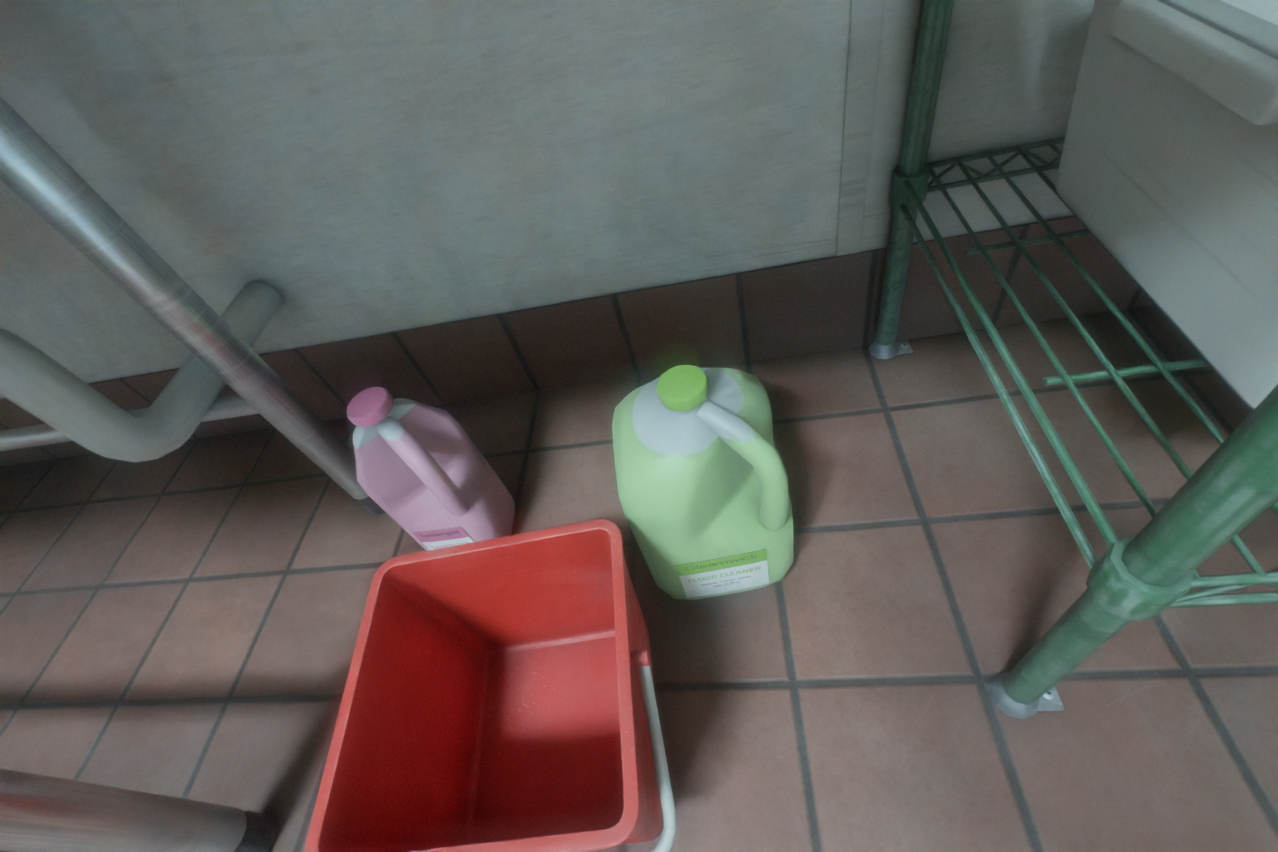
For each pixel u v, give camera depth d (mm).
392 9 492
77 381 490
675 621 585
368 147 585
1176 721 443
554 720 544
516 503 731
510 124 563
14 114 401
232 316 661
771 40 500
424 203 631
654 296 714
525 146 579
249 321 671
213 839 478
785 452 687
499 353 800
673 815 383
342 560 737
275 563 760
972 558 557
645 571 628
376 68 528
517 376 835
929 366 720
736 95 536
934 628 525
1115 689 465
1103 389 643
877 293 700
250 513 833
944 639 517
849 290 697
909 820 442
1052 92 525
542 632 582
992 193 601
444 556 471
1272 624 468
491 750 539
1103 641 344
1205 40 287
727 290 704
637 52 511
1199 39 290
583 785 503
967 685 490
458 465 630
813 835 449
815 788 468
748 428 443
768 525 507
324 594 709
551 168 596
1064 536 551
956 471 620
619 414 520
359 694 417
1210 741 431
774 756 489
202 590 759
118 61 531
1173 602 292
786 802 467
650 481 456
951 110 539
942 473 622
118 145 592
